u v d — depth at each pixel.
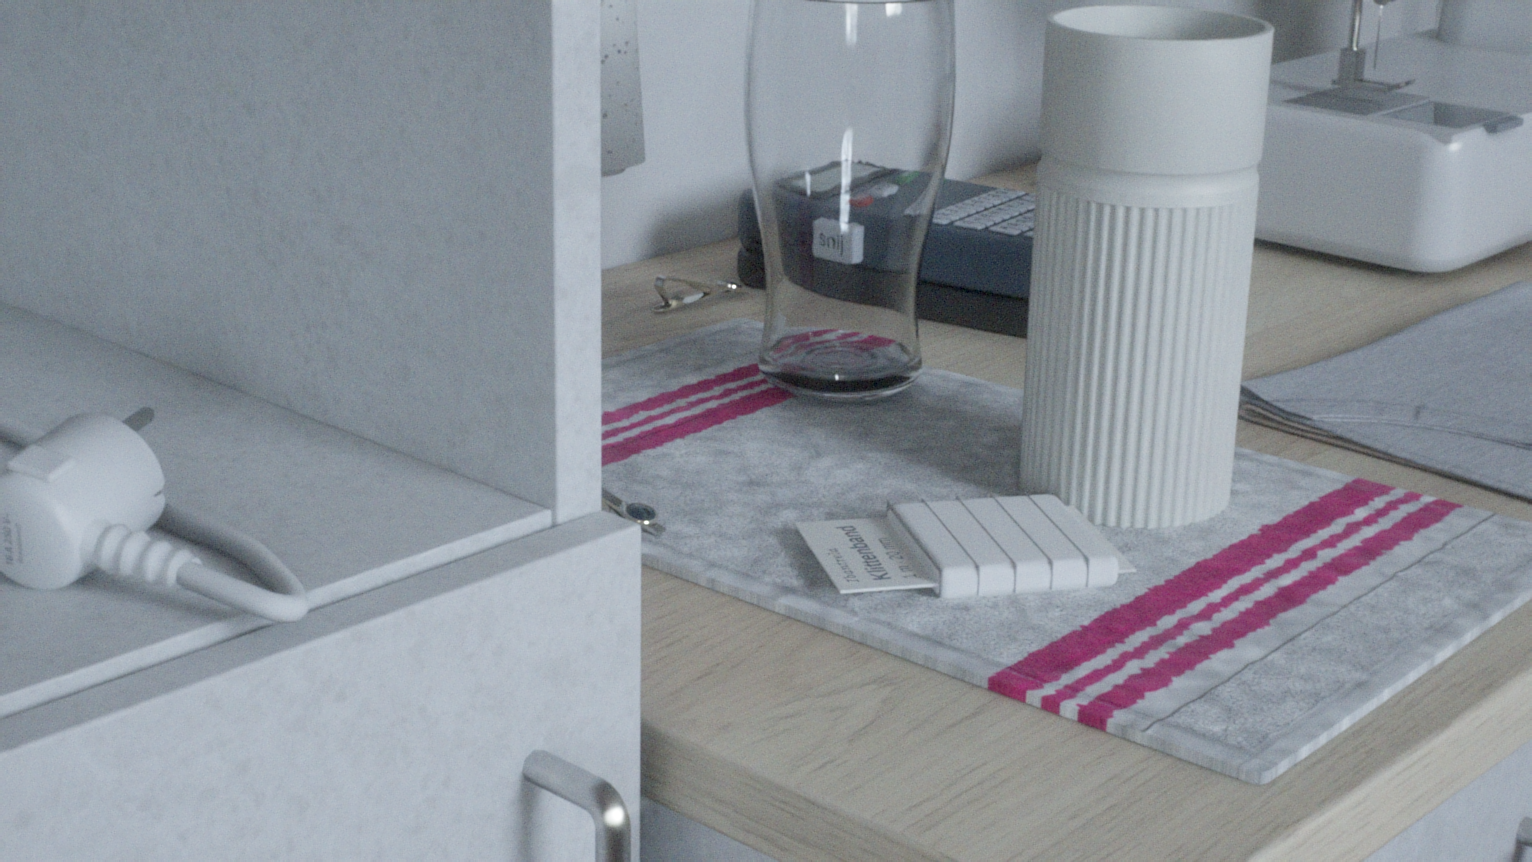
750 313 1.116
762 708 0.710
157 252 0.783
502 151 0.651
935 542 0.801
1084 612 0.774
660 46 1.187
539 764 0.654
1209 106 0.798
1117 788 0.666
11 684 0.555
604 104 1.059
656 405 0.969
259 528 0.653
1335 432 0.952
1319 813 0.655
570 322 0.656
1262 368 1.050
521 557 0.645
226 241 0.753
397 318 0.701
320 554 0.636
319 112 0.704
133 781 0.557
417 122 0.673
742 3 1.224
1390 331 1.111
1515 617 0.789
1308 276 1.203
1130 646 0.749
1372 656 0.746
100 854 0.555
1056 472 0.855
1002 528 0.814
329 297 0.722
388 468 0.701
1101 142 0.807
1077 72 0.807
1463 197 1.179
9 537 0.600
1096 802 0.658
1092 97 0.805
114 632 0.584
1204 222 0.814
